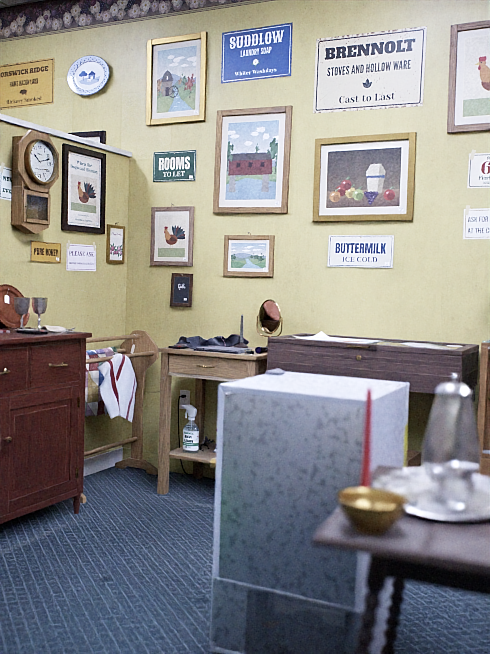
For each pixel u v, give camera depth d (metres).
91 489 4.083
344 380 2.468
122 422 4.676
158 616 2.574
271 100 4.144
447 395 1.619
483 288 3.670
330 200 4.001
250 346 4.258
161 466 4.027
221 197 4.298
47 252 3.965
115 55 4.604
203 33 4.297
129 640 2.396
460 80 3.675
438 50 3.726
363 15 3.892
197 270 4.397
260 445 2.211
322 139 3.995
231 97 4.255
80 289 4.236
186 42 4.365
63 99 4.799
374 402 2.091
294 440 2.162
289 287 4.136
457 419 1.563
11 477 3.227
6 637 2.389
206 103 4.329
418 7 3.763
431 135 3.757
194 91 4.353
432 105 3.749
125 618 2.550
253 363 3.755
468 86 3.659
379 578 1.377
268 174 4.159
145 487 4.158
